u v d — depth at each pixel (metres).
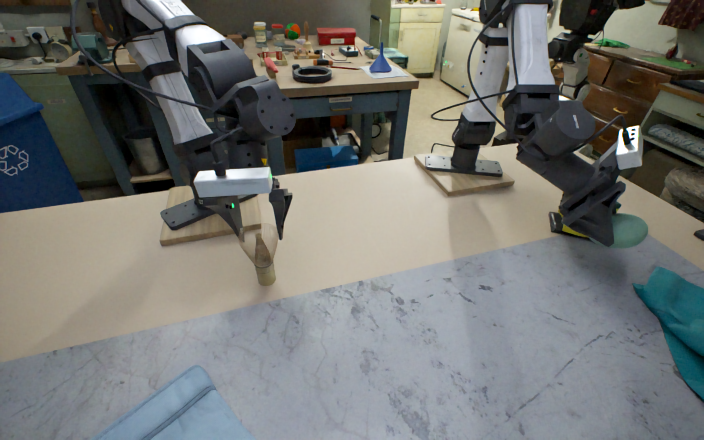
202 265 0.623
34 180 1.742
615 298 0.583
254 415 0.422
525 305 0.566
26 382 0.447
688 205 1.666
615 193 0.495
